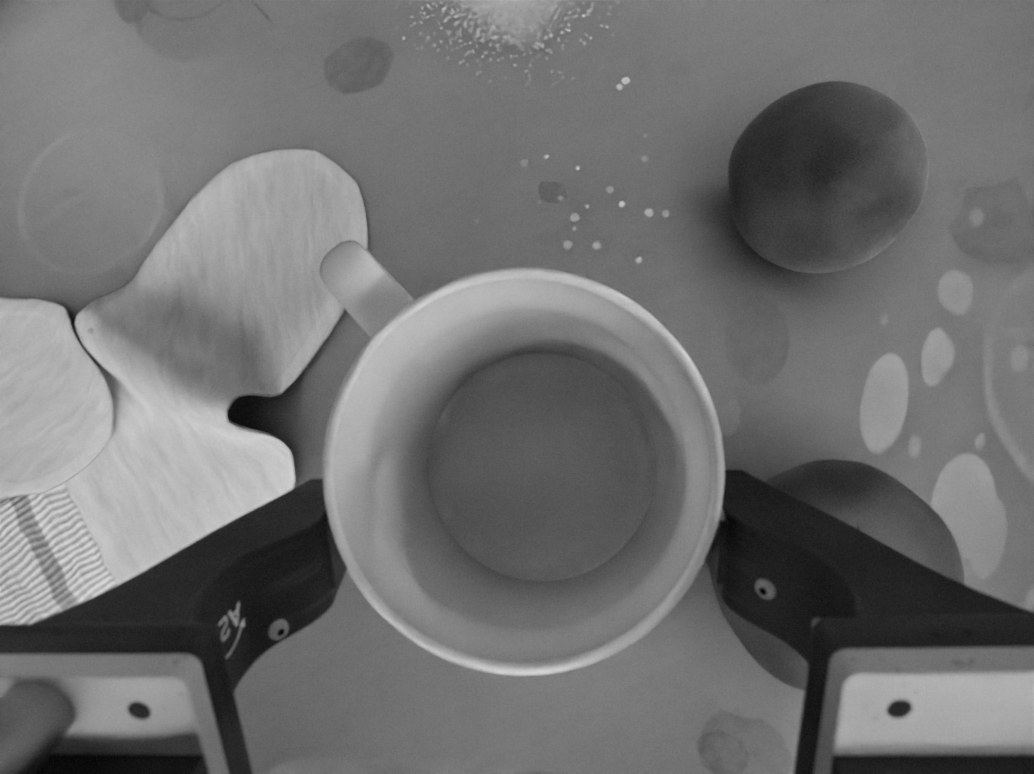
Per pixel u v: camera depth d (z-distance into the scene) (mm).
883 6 249
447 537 219
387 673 234
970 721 85
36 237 270
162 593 120
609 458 229
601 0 260
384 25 267
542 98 257
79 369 251
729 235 243
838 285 237
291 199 258
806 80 248
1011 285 231
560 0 262
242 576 131
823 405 232
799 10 252
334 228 255
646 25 257
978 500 223
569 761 224
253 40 272
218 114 269
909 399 229
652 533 186
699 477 148
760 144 206
